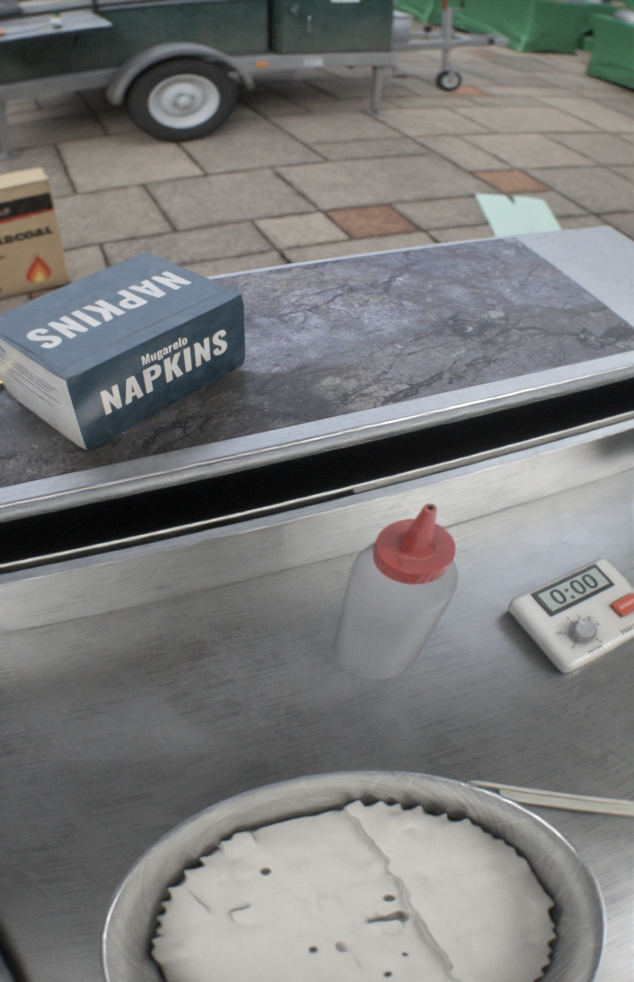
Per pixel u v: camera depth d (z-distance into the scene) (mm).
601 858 370
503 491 599
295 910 315
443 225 2884
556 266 789
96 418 544
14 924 339
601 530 607
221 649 526
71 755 452
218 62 3499
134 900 301
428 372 635
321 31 3498
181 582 546
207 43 3456
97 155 3554
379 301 722
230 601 561
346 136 3744
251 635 536
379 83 3913
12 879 368
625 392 624
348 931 303
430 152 3574
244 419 590
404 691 495
